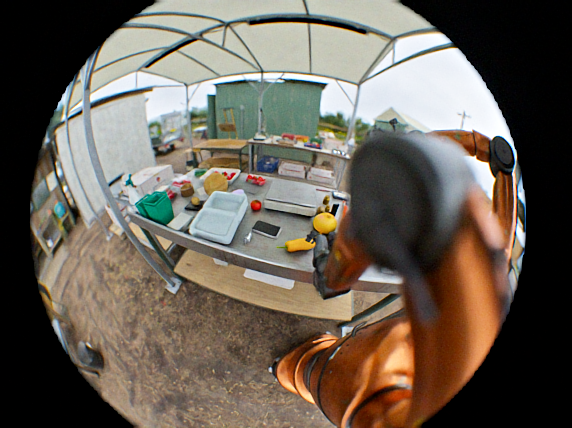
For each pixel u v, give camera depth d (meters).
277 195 0.727
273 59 1.400
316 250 0.413
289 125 3.373
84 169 1.012
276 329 1.002
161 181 0.887
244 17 0.460
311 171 2.446
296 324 1.042
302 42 0.907
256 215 0.724
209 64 1.405
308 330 1.001
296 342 0.922
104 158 1.483
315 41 0.840
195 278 1.004
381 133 0.056
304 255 0.564
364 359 0.175
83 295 0.541
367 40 0.533
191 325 0.914
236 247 0.567
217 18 0.370
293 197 0.725
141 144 2.430
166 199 0.576
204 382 0.565
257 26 0.637
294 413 0.432
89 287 0.680
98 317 0.519
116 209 0.517
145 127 2.328
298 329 1.009
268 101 3.038
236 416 0.374
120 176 1.142
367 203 0.070
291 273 0.482
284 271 0.483
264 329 0.995
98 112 0.794
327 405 0.143
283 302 0.949
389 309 1.084
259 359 0.798
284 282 1.064
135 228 1.332
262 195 0.867
